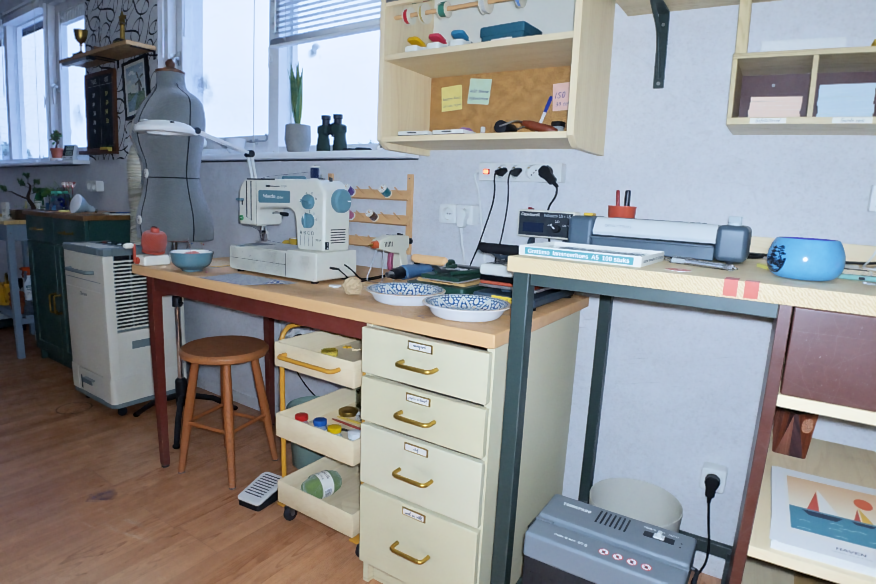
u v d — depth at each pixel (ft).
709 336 4.558
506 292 4.468
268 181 5.341
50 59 11.047
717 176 4.366
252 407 8.150
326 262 5.066
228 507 5.538
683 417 4.759
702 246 3.293
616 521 3.626
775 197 4.154
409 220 6.036
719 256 3.313
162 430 6.164
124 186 9.491
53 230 8.776
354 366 4.420
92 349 7.498
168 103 6.252
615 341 5.015
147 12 8.595
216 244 8.170
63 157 10.424
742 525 2.691
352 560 4.826
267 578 4.523
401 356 3.933
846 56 3.401
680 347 4.701
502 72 5.234
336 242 5.159
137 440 6.892
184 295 5.532
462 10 5.379
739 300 2.594
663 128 4.546
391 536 4.228
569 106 4.113
